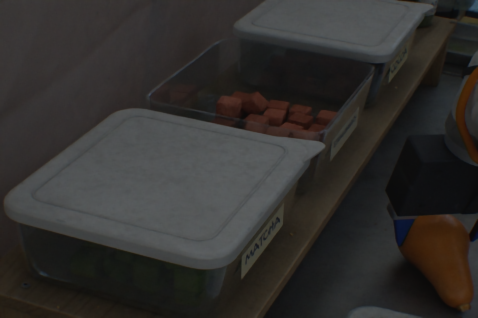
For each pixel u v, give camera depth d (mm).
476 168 776
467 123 735
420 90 1282
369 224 967
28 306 656
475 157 737
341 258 908
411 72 1074
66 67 891
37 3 796
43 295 663
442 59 1268
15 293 662
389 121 954
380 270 894
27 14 789
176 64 1204
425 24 1209
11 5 763
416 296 859
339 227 958
